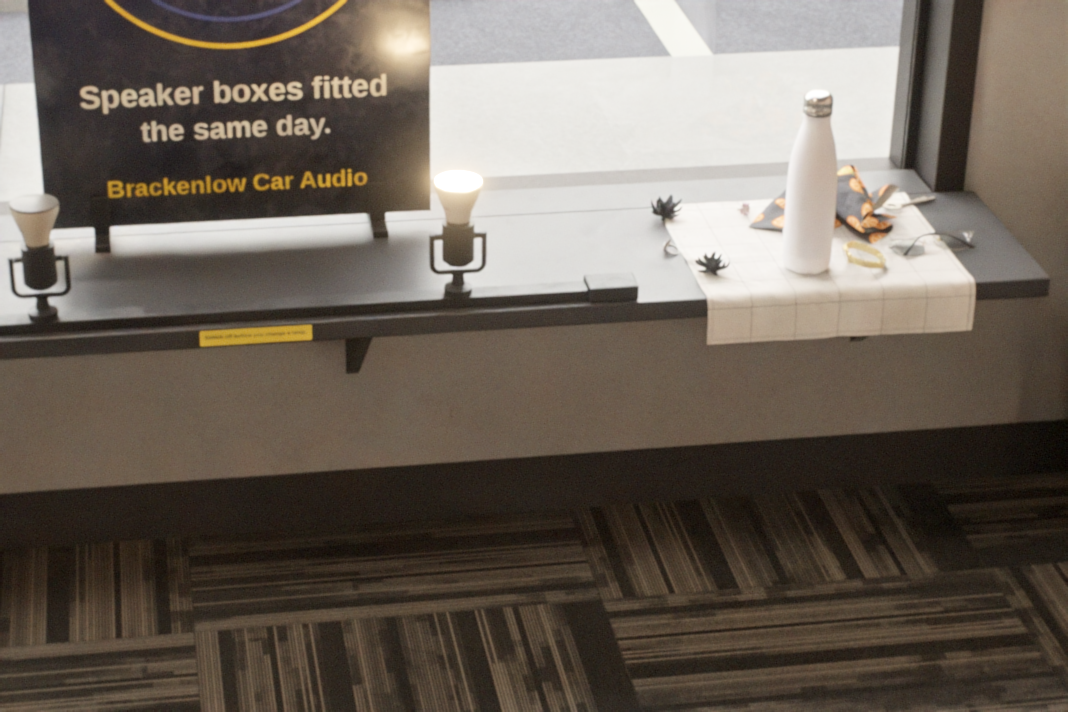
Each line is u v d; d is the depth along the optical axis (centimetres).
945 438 383.3
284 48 330.9
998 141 360.6
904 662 339.5
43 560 360.2
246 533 368.4
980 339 376.2
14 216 303.6
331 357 357.5
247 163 337.7
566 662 338.0
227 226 344.6
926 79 361.4
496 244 340.6
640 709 328.0
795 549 367.0
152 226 344.1
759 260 336.9
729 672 336.5
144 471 360.8
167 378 354.4
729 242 342.4
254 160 337.7
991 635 346.2
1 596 350.9
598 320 324.0
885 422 380.2
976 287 332.1
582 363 365.6
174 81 330.3
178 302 321.3
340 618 347.2
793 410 376.2
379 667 336.0
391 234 343.1
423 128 340.0
